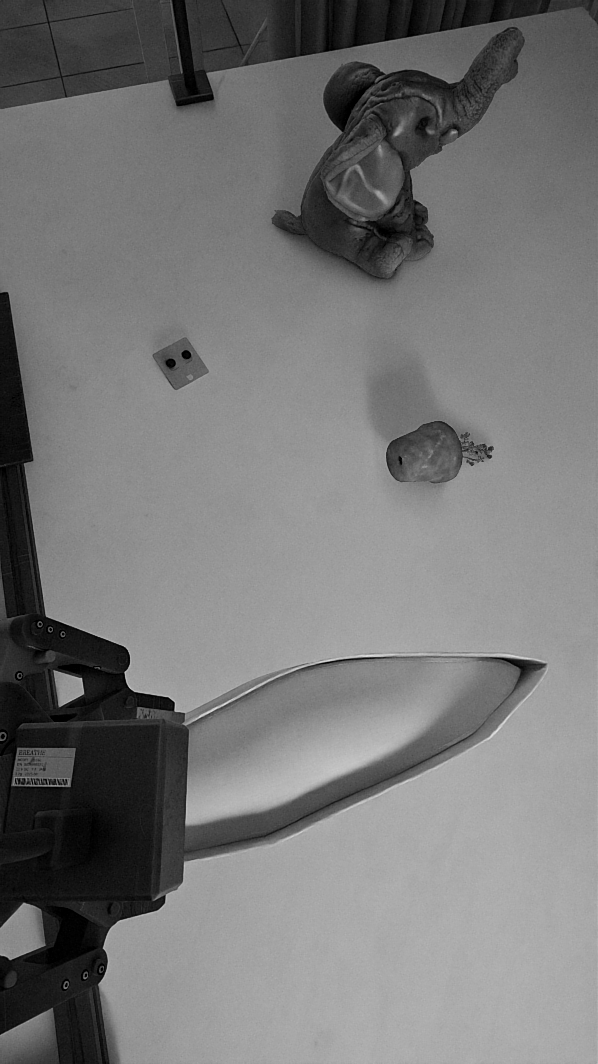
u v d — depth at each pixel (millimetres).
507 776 623
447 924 574
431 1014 548
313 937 569
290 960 563
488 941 569
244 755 306
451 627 680
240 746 308
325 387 798
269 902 580
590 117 998
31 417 777
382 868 591
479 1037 542
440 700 350
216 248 886
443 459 691
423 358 816
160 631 676
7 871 157
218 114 994
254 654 667
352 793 328
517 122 992
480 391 797
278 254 883
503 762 628
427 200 925
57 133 974
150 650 668
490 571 705
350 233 811
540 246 892
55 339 823
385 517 729
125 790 161
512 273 873
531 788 619
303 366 810
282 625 679
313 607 687
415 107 695
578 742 636
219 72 1033
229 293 855
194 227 901
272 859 593
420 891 584
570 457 762
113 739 166
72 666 283
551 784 620
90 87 2300
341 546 715
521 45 656
